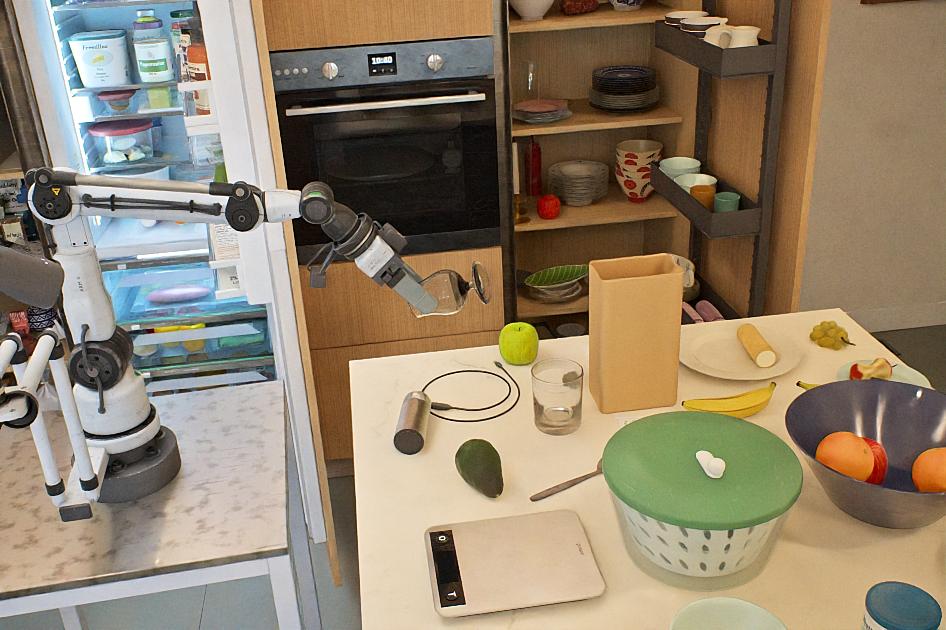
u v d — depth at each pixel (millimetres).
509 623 1178
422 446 1517
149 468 1426
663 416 1328
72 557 1315
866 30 3275
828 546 1278
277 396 1692
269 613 2519
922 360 3572
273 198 1314
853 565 1242
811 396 1414
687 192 2399
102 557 1312
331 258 1379
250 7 1850
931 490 1248
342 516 2882
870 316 3758
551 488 1424
